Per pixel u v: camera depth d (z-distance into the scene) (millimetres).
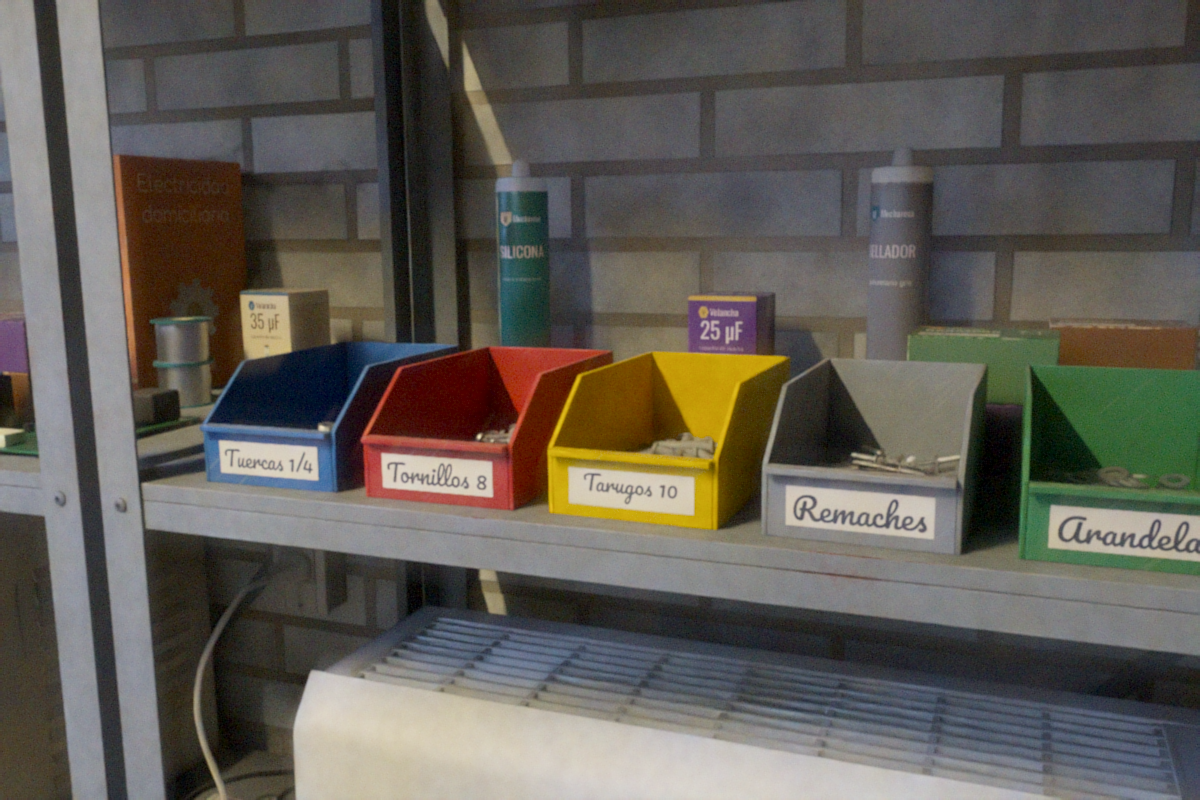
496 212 1027
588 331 1101
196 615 1275
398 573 1209
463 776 790
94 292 720
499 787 779
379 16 1109
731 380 768
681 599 1109
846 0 958
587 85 1060
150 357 1083
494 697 831
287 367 811
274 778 1259
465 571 1176
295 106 1189
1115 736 759
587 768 757
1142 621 511
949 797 677
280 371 803
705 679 853
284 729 1337
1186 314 897
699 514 608
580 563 618
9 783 1046
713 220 1034
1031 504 542
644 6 1026
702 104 1021
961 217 951
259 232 1234
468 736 795
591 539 613
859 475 562
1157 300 904
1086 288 922
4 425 913
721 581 588
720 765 729
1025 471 546
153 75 1255
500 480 652
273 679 1331
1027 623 531
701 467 596
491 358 835
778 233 1013
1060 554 541
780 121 996
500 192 1016
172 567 1231
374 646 924
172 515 729
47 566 1074
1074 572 527
